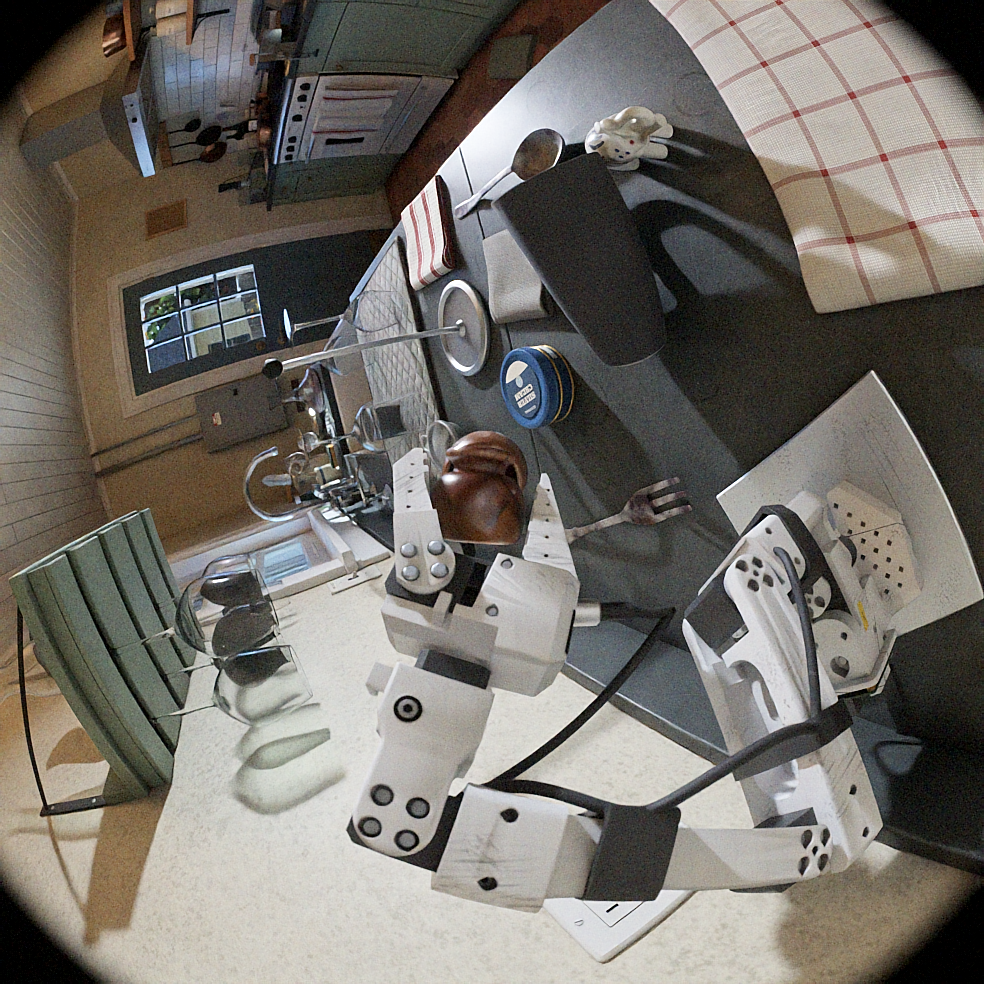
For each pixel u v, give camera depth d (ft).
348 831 0.295
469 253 1.640
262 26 2.610
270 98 4.048
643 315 0.878
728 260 0.778
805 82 0.382
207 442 7.435
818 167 0.479
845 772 0.308
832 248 0.528
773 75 0.426
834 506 0.679
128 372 6.570
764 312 0.756
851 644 0.525
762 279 0.727
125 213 5.740
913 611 0.563
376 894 0.691
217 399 7.428
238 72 4.197
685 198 0.792
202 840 0.810
